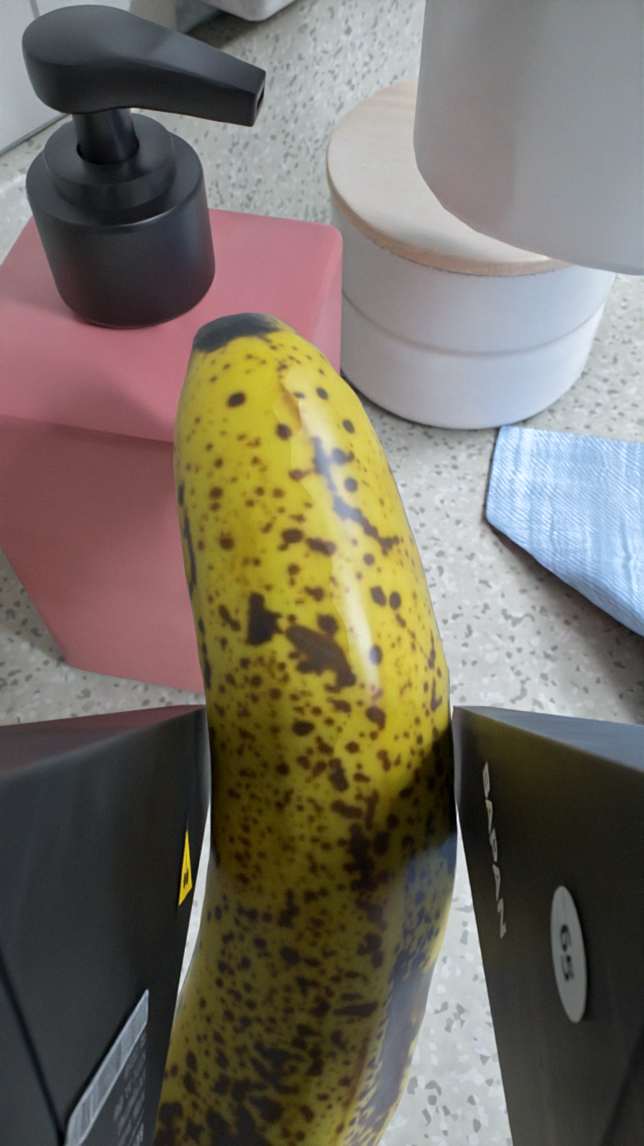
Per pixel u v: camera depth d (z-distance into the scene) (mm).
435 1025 226
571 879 69
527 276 272
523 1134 87
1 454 184
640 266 176
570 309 293
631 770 55
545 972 78
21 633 289
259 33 310
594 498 314
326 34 340
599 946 62
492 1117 215
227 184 338
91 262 162
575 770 68
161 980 97
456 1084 219
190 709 123
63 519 201
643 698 276
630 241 172
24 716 273
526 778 85
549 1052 76
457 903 242
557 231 176
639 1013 54
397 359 312
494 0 150
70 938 63
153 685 279
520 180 171
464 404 320
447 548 307
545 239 179
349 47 356
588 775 65
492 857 103
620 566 285
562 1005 72
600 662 283
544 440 332
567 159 164
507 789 94
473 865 117
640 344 363
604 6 142
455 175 181
